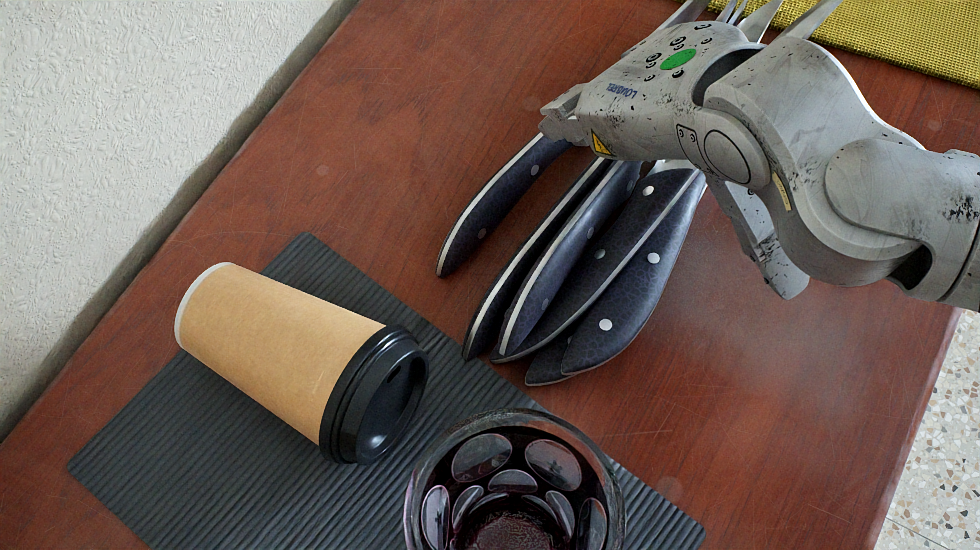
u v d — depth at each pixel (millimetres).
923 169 360
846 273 383
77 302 593
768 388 571
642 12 699
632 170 591
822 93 374
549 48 684
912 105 663
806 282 496
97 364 576
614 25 694
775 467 549
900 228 359
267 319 514
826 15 593
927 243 359
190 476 544
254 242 613
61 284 571
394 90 667
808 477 547
